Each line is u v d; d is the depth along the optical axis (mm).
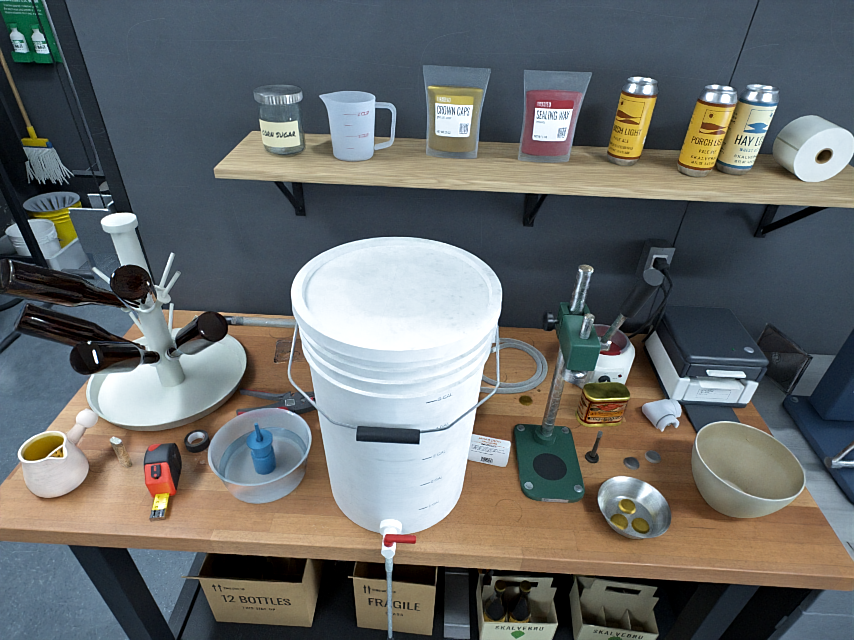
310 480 1043
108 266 3380
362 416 766
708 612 1113
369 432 753
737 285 1379
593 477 1070
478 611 1510
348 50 1092
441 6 1039
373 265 846
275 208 1307
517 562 937
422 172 1022
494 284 799
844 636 1145
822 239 1293
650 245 1285
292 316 1480
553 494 1020
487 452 1068
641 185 1004
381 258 867
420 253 885
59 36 1099
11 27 2992
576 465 1078
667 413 1163
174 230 1355
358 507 925
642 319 1455
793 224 1274
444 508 959
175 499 999
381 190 1267
